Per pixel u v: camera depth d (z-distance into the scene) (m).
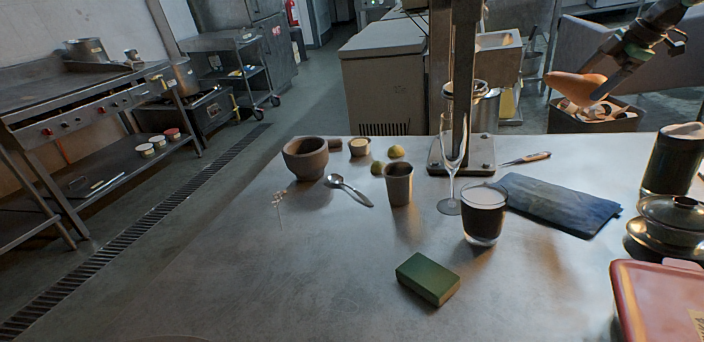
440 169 0.946
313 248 0.769
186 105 3.476
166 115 3.494
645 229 0.689
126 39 3.582
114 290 2.094
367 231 0.792
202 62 4.265
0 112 2.157
